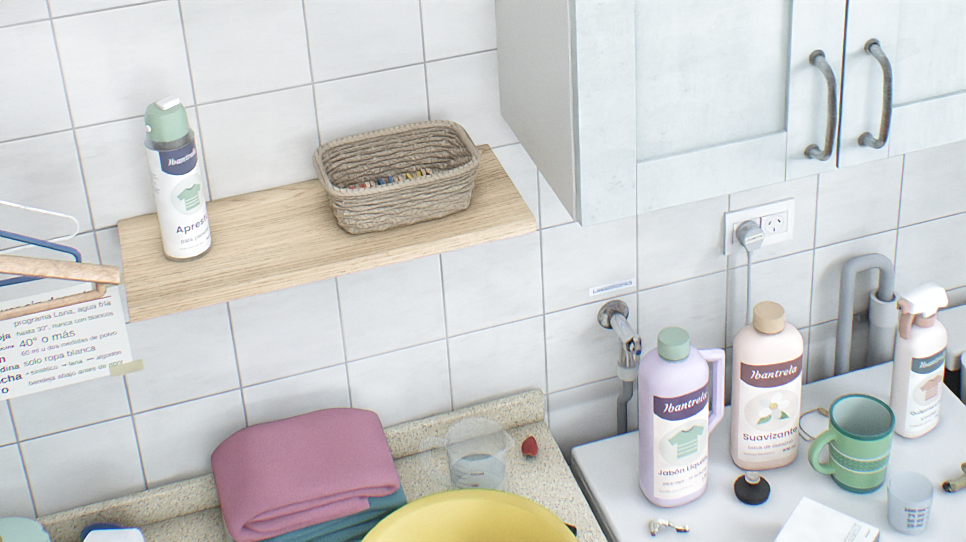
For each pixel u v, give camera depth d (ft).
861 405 6.386
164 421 6.143
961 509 6.168
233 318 6.045
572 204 5.233
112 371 5.953
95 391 5.972
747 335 6.202
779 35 5.164
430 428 6.500
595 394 6.876
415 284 6.276
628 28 4.913
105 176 5.593
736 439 6.411
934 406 6.555
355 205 5.394
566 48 4.968
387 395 6.474
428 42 5.812
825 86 5.294
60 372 5.876
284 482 5.728
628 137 5.099
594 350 6.762
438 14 5.775
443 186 5.462
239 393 6.210
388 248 5.384
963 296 7.422
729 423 6.754
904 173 6.941
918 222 7.104
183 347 6.024
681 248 6.680
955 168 7.037
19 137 5.414
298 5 5.563
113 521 6.144
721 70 5.144
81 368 5.901
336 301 6.178
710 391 7.114
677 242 6.658
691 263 6.737
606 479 6.453
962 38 5.447
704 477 6.285
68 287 5.732
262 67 5.620
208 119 5.636
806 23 5.149
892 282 7.025
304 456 5.887
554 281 6.518
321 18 5.617
